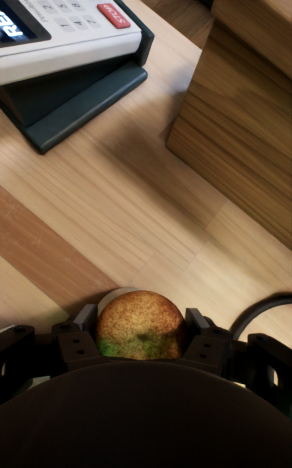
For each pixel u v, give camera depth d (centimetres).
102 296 22.4
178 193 24.9
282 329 23.7
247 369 11.7
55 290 22.0
